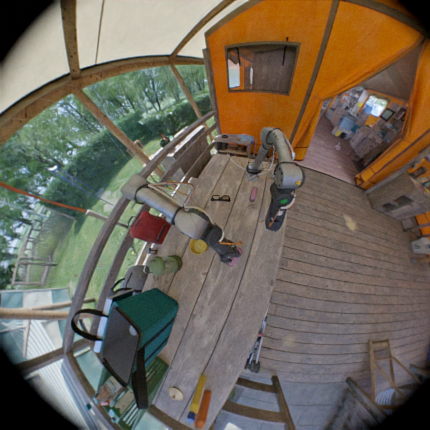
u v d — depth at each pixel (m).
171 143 0.861
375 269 0.703
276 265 0.473
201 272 0.495
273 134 0.264
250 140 1.501
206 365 0.243
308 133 1.123
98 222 1.663
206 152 1.549
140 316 0.223
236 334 0.323
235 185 0.749
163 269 0.364
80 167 1.647
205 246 0.520
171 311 0.340
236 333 0.325
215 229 0.277
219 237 0.295
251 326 0.337
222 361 0.247
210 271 0.494
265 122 1.351
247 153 1.634
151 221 0.684
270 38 0.402
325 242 1.084
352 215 1.173
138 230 0.588
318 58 0.398
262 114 1.253
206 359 0.254
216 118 1.436
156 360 0.218
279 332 0.679
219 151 1.809
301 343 0.556
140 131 3.230
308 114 0.990
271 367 0.462
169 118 2.704
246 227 0.592
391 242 0.767
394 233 0.806
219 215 0.648
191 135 1.288
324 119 3.410
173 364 0.227
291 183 0.225
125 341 0.201
